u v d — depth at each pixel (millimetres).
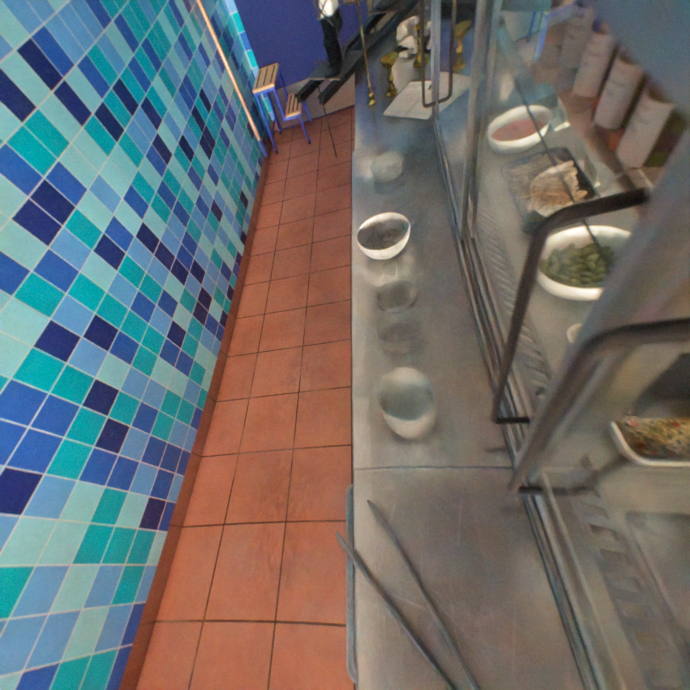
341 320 2040
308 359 1954
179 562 1571
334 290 2192
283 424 1775
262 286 2414
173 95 2054
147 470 1489
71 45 1488
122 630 1348
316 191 2850
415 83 1370
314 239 2530
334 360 1898
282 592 1395
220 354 2077
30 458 1112
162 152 1871
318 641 1291
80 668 1213
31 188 1230
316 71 1626
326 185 2853
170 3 2196
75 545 1210
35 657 1102
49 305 1212
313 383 1856
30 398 1127
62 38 1458
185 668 1374
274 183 3103
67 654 1179
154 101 1888
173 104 2038
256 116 3196
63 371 1222
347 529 641
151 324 1599
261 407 1870
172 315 1734
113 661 1313
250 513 1586
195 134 2195
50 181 1292
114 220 1506
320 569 1394
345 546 522
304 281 2319
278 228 2732
